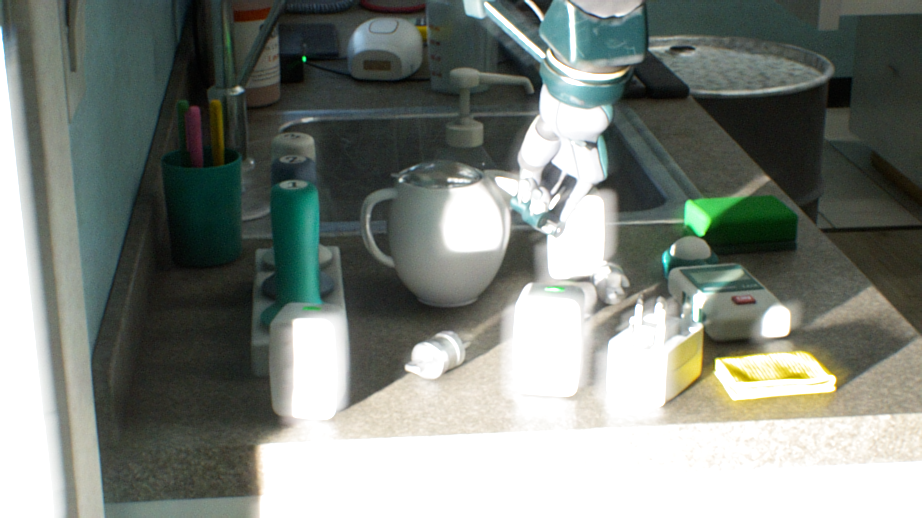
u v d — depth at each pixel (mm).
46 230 888
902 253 4168
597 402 1173
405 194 1312
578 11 1084
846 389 1194
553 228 1213
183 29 2150
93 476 986
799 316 1330
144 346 1271
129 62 1440
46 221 886
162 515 1122
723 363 1213
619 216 1568
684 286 1333
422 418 1148
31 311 886
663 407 1165
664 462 1148
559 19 1096
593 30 1091
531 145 1193
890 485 1176
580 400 1176
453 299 1338
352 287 1394
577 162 1198
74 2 981
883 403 1171
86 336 972
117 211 1302
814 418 1148
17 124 859
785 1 4340
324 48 2230
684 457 1148
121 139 1352
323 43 2260
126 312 1186
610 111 1131
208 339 1285
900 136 4481
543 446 1133
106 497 1111
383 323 1316
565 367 1172
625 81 1119
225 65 1675
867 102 4730
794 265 1445
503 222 1325
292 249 1203
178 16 2067
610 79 1112
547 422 1142
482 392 1190
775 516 1175
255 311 1262
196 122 1401
